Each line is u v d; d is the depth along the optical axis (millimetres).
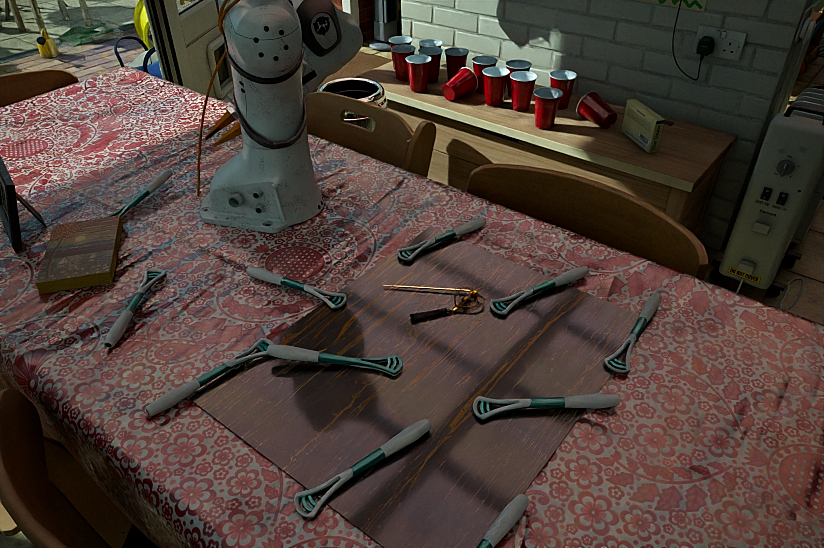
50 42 4074
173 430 773
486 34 2522
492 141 2271
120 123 1485
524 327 911
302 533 665
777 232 1924
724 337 896
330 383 828
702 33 2024
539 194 1228
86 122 1490
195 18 2844
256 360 862
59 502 867
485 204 1173
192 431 772
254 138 1041
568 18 2282
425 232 1107
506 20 2441
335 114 1559
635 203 1114
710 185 2188
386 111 1464
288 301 966
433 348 878
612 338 891
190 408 800
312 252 1067
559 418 779
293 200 1114
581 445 751
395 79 2522
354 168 1301
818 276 2229
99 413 787
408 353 871
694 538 657
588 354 867
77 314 945
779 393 813
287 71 957
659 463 730
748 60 1990
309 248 1076
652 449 746
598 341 887
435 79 2474
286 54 909
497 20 2464
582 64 2333
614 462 732
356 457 736
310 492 694
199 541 667
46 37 4124
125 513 835
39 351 875
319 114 1582
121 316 915
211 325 924
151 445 751
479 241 1089
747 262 2018
